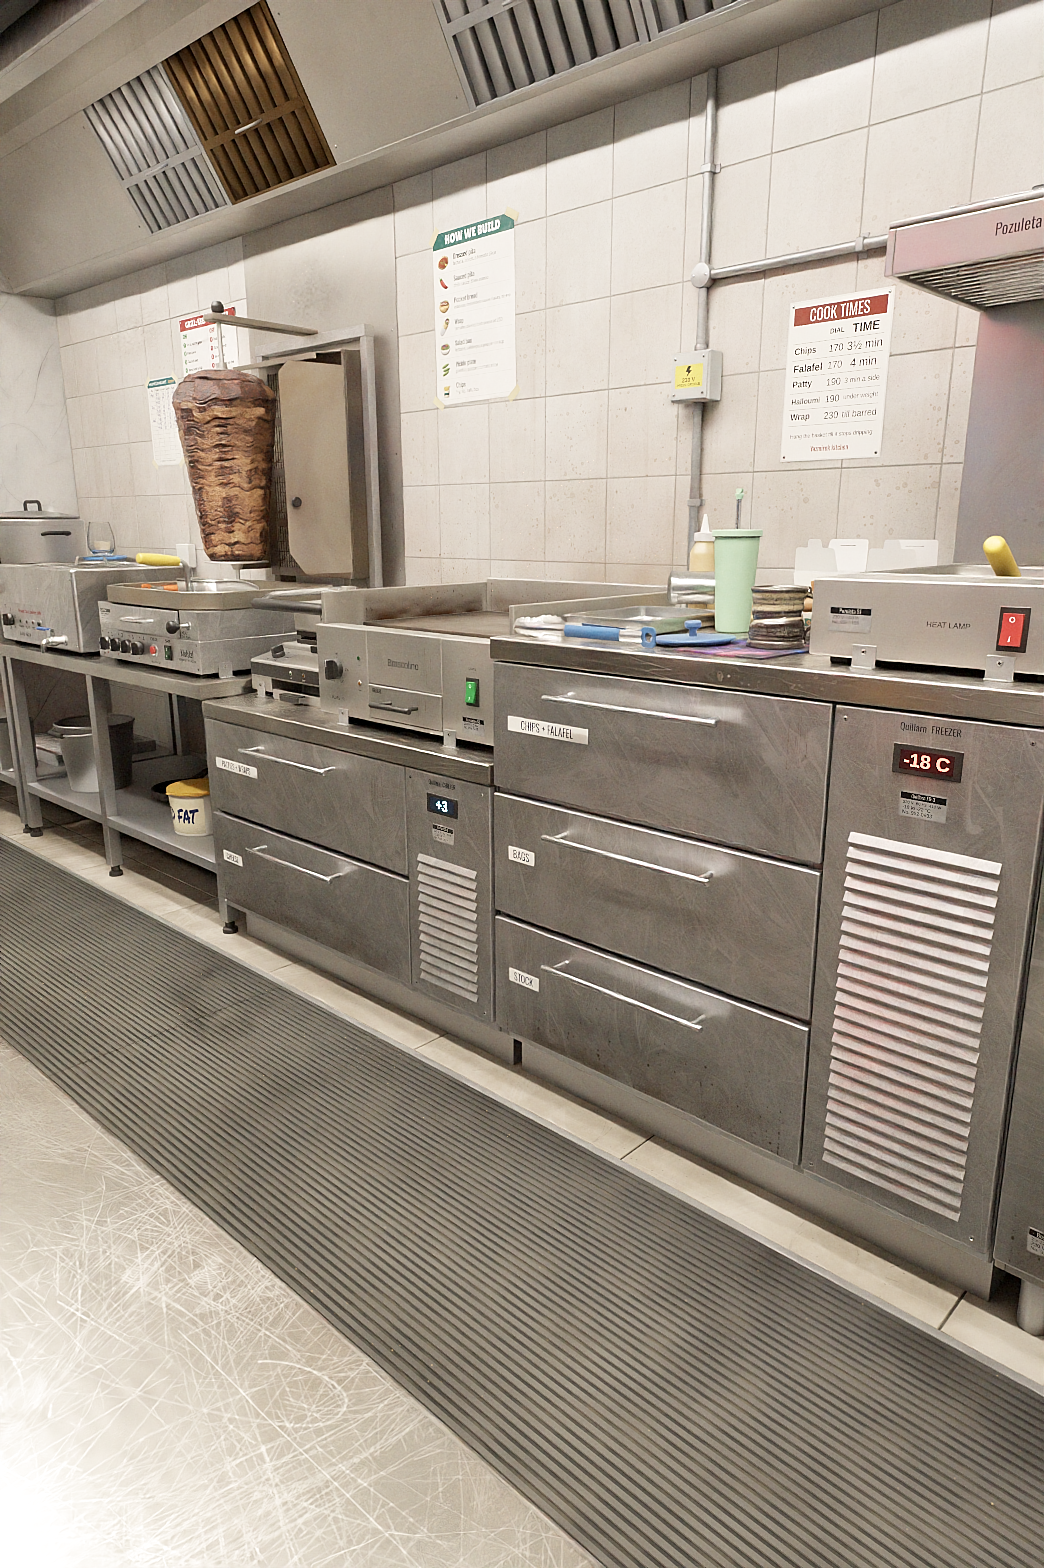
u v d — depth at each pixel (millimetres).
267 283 3191
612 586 2344
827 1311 1456
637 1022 1750
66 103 3102
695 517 2266
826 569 1908
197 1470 223
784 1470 1217
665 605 2218
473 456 2725
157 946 2709
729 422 2186
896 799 1353
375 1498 217
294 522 2885
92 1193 314
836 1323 1438
